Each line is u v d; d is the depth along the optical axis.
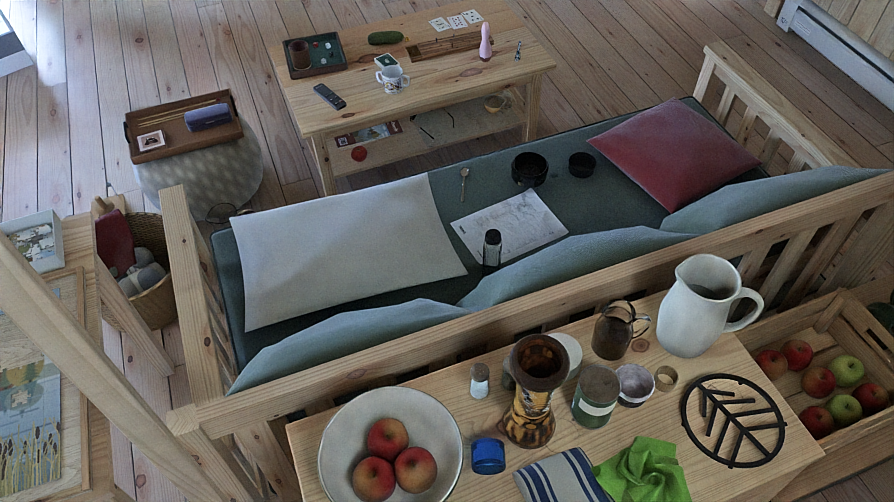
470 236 2.020
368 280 1.821
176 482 1.097
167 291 2.236
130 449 2.081
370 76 2.534
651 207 2.085
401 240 1.883
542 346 1.091
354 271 1.810
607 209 2.082
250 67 3.283
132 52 3.371
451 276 1.866
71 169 2.863
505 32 2.701
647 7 3.568
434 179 2.171
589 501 1.144
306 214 1.942
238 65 3.294
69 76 3.255
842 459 1.568
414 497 1.152
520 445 1.214
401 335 1.421
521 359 1.092
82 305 1.529
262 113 3.067
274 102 3.115
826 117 3.006
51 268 1.605
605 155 2.175
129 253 2.328
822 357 1.722
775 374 1.642
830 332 1.753
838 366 1.643
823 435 1.549
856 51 3.100
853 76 3.084
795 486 1.530
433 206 2.030
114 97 3.151
